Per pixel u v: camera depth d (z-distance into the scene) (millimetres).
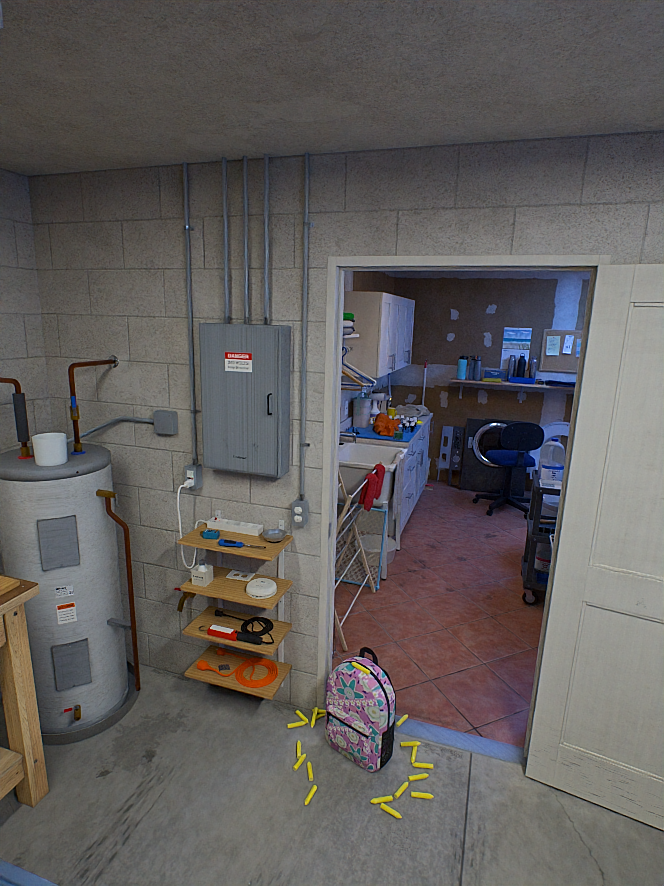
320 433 2152
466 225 1808
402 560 4065
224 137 1765
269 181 1991
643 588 1781
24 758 1890
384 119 1567
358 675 2094
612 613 1855
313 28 1082
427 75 1276
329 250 1976
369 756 2117
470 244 1817
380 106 1472
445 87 1339
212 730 2341
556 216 1716
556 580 1917
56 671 2179
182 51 1191
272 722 2398
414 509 5172
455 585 3701
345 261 1967
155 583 2614
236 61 1233
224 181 2008
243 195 1996
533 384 5313
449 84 1321
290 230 2007
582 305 5272
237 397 2120
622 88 1309
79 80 1353
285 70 1272
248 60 1226
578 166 1666
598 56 1157
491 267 1850
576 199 1687
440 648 2980
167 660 2704
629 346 1670
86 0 1002
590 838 1888
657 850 1848
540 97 1379
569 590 1901
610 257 1693
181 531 2302
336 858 1796
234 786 2063
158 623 2667
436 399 5944
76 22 1080
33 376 2469
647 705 1859
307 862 1779
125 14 1047
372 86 1346
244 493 2332
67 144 1878
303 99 1439
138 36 1130
